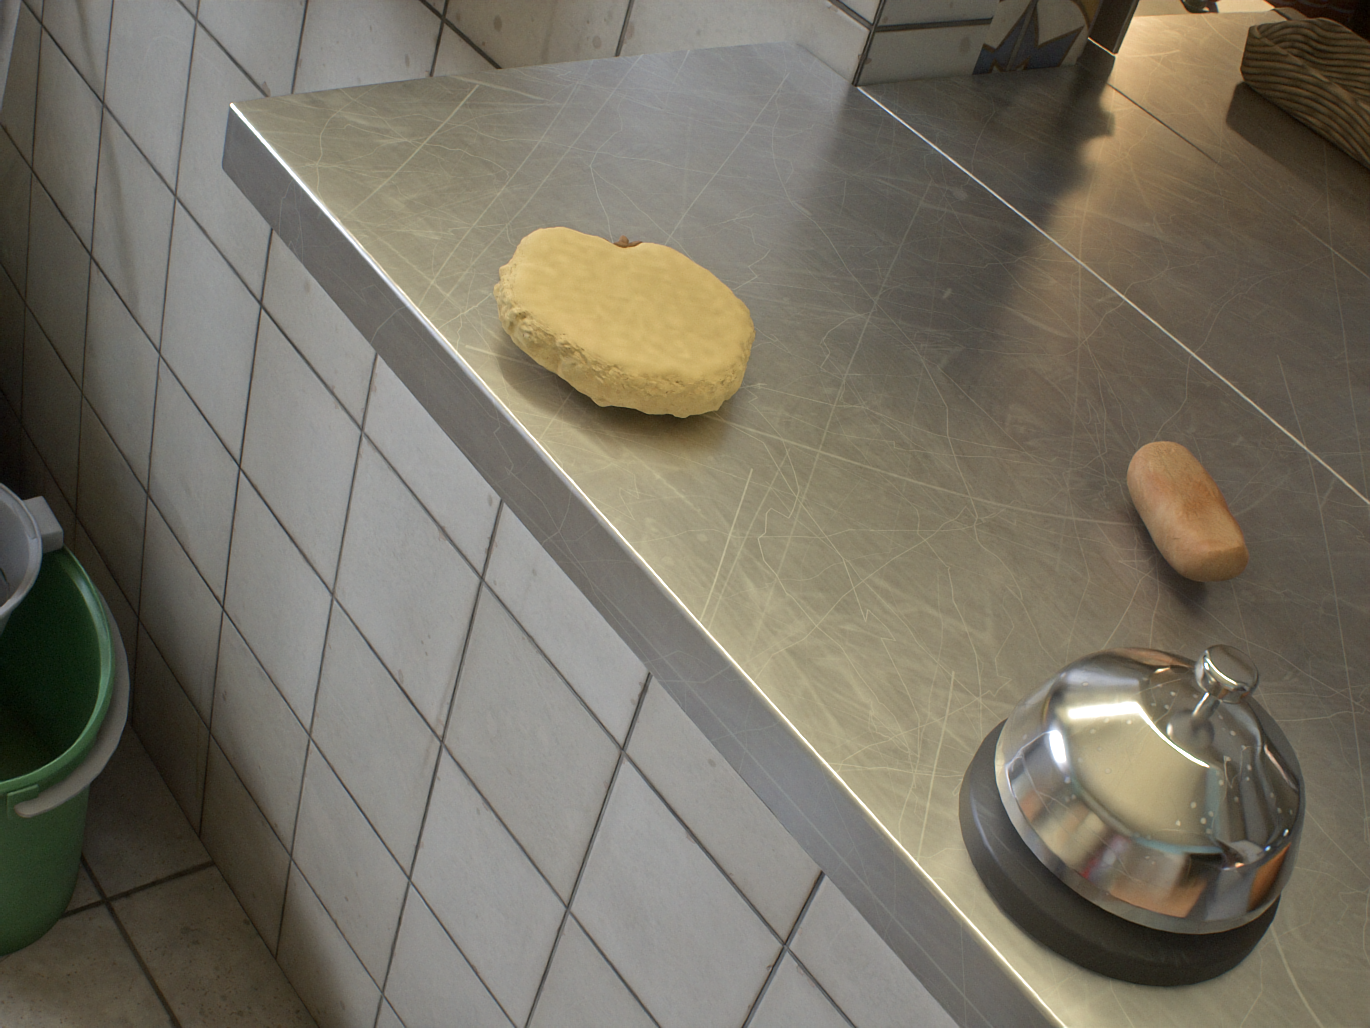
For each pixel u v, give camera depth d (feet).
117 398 4.959
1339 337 2.243
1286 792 1.323
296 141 1.952
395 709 4.002
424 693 3.870
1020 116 2.500
